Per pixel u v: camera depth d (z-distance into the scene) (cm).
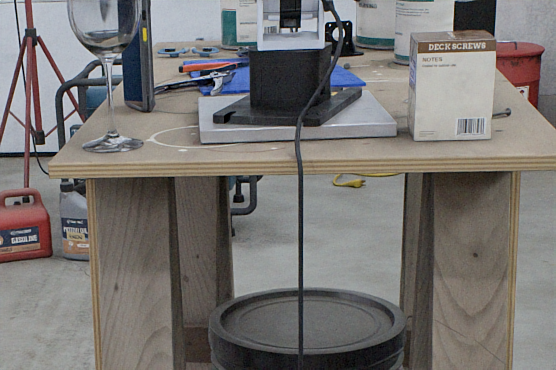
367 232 359.3
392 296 304.5
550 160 123.8
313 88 138.7
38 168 459.7
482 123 130.5
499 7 440.3
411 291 202.4
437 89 129.4
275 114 135.9
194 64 183.9
